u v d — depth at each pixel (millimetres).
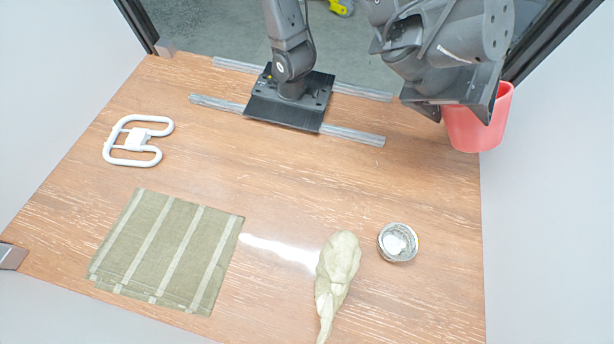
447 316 444
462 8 230
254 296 456
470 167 577
